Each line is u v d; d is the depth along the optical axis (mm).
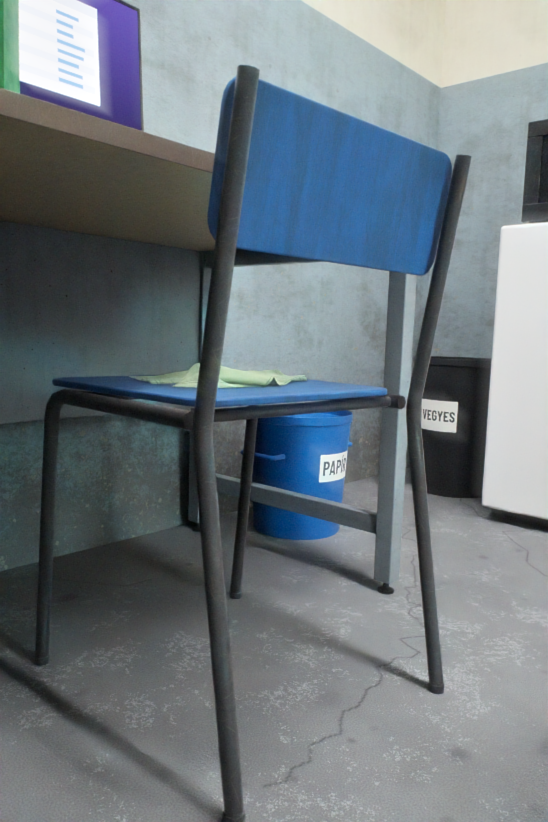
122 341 1512
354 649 1121
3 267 1288
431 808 748
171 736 865
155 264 1559
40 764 801
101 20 1264
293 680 1014
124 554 1552
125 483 1646
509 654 1122
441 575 1484
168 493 1754
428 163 897
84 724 885
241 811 711
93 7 1250
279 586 1388
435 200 931
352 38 2146
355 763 823
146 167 817
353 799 759
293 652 1103
